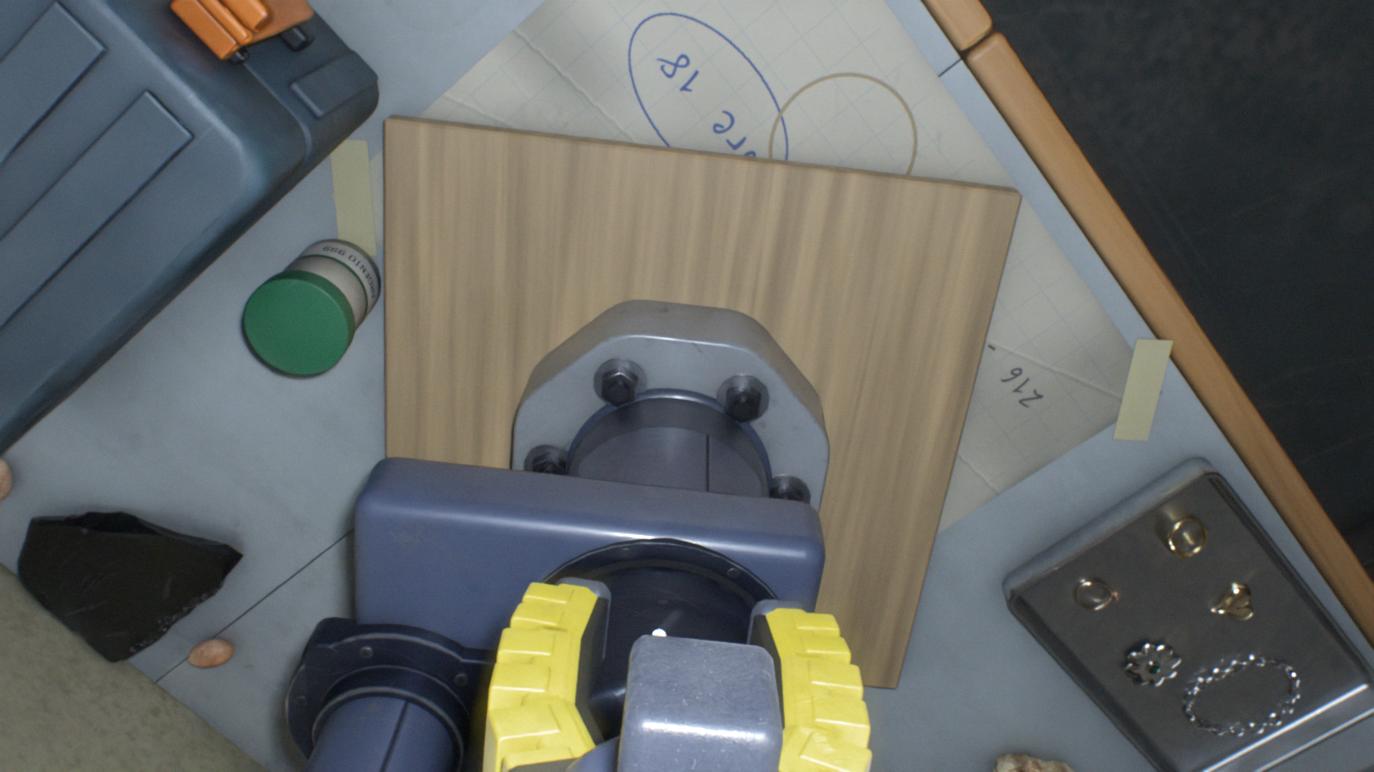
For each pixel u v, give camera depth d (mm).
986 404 600
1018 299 573
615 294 563
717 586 405
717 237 548
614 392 523
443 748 419
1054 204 551
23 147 393
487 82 532
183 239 406
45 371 432
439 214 547
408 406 595
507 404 593
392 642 424
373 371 602
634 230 548
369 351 597
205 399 613
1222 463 612
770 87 529
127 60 378
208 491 639
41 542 634
